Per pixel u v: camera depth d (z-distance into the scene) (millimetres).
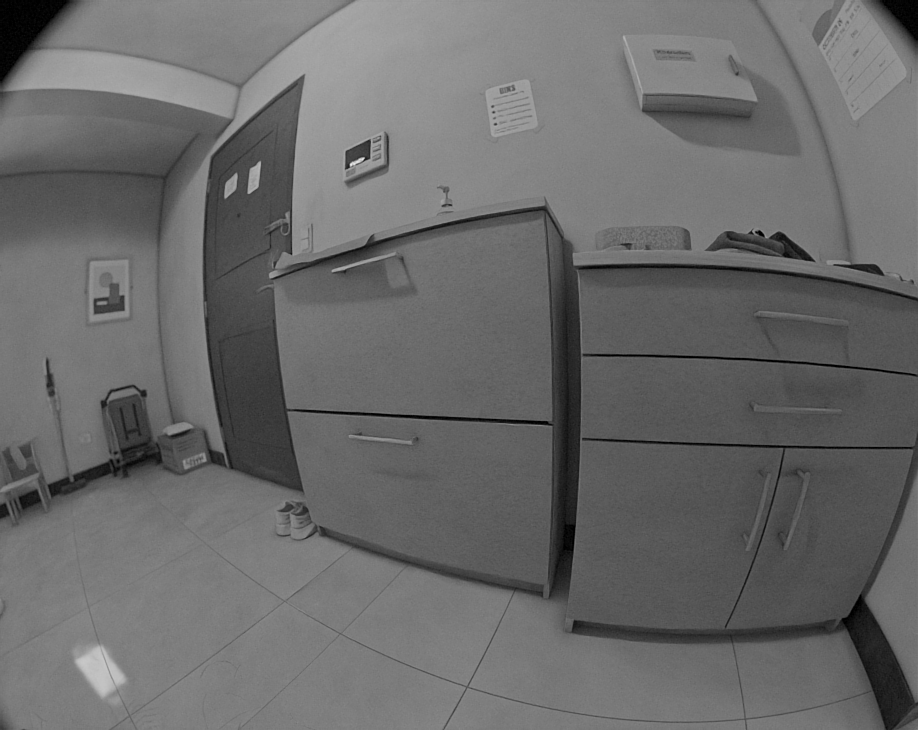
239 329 1473
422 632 721
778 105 425
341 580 912
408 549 943
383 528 964
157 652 478
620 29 533
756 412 426
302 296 887
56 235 931
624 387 510
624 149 681
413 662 627
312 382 943
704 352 445
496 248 644
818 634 416
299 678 544
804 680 330
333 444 964
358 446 921
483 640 691
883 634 235
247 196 1275
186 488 1520
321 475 1026
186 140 1428
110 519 1049
